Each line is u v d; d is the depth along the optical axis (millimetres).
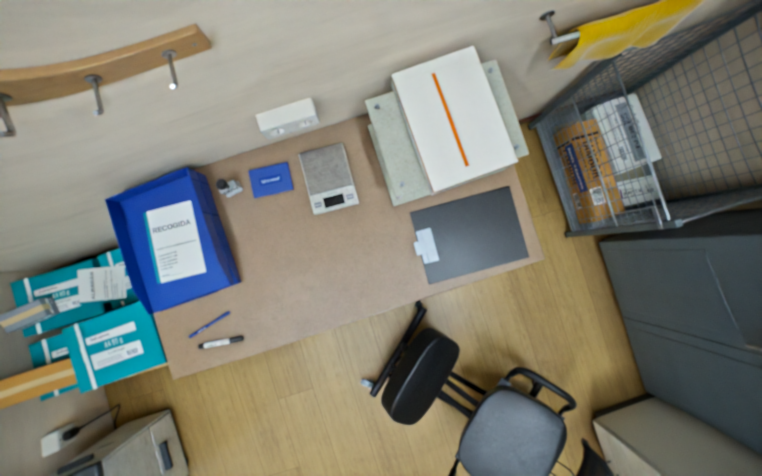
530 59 1302
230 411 2125
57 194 1129
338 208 1277
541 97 1833
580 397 2137
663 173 2053
